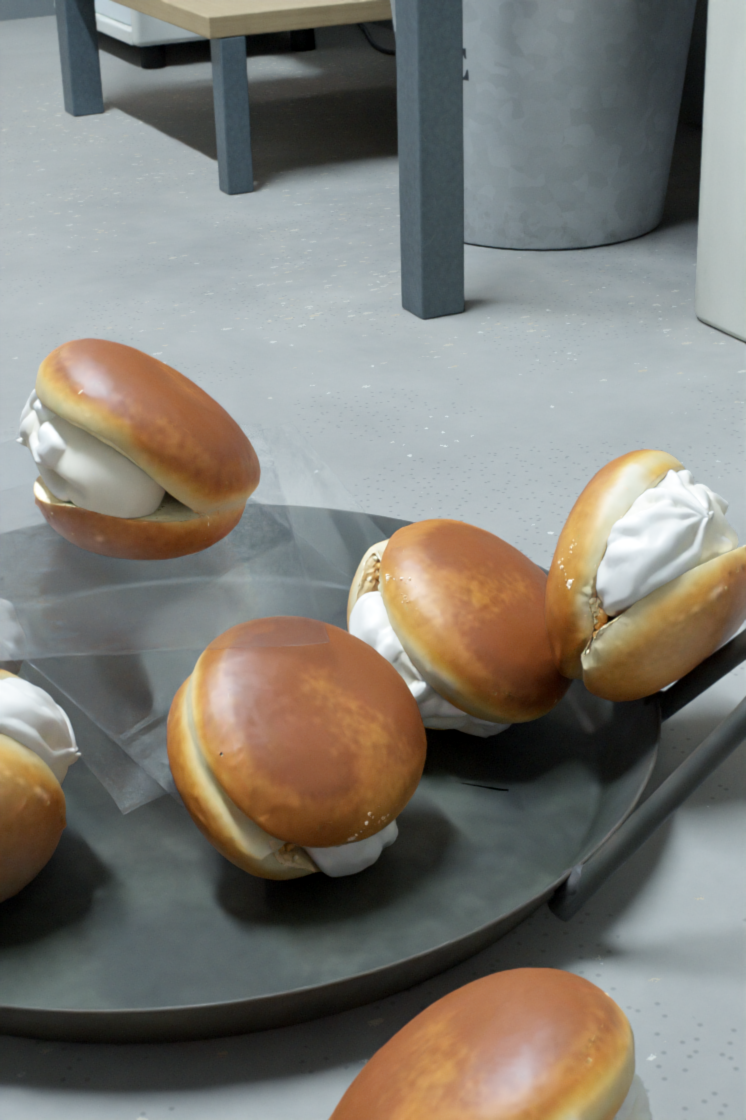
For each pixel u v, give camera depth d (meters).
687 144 1.776
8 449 1.100
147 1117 0.580
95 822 0.731
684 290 1.351
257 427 1.121
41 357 1.251
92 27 1.934
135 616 0.893
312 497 1.023
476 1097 0.474
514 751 0.771
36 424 0.704
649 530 0.688
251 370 1.215
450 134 1.254
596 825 0.710
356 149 1.789
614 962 0.646
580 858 0.678
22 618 0.894
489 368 1.207
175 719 0.670
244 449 0.712
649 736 0.727
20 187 1.688
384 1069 0.512
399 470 1.055
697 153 1.741
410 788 0.678
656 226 1.502
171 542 0.699
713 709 0.802
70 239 1.520
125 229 1.544
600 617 0.703
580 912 0.672
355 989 0.600
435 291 1.296
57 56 2.304
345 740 0.660
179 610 0.897
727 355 1.219
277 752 0.647
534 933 0.662
